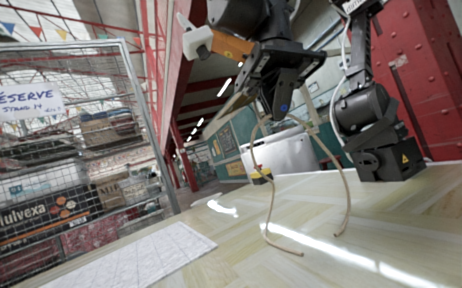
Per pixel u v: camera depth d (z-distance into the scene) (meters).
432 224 0.229
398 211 0.277
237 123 5.737
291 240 0.296
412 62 0.967
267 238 0.319
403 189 0.338
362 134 0.389
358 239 0.244
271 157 2.066
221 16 0.239
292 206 0.441
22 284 0.599
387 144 0.406
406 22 0.948
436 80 0.914
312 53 0.235
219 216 0.568
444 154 0.963
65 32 5.056
